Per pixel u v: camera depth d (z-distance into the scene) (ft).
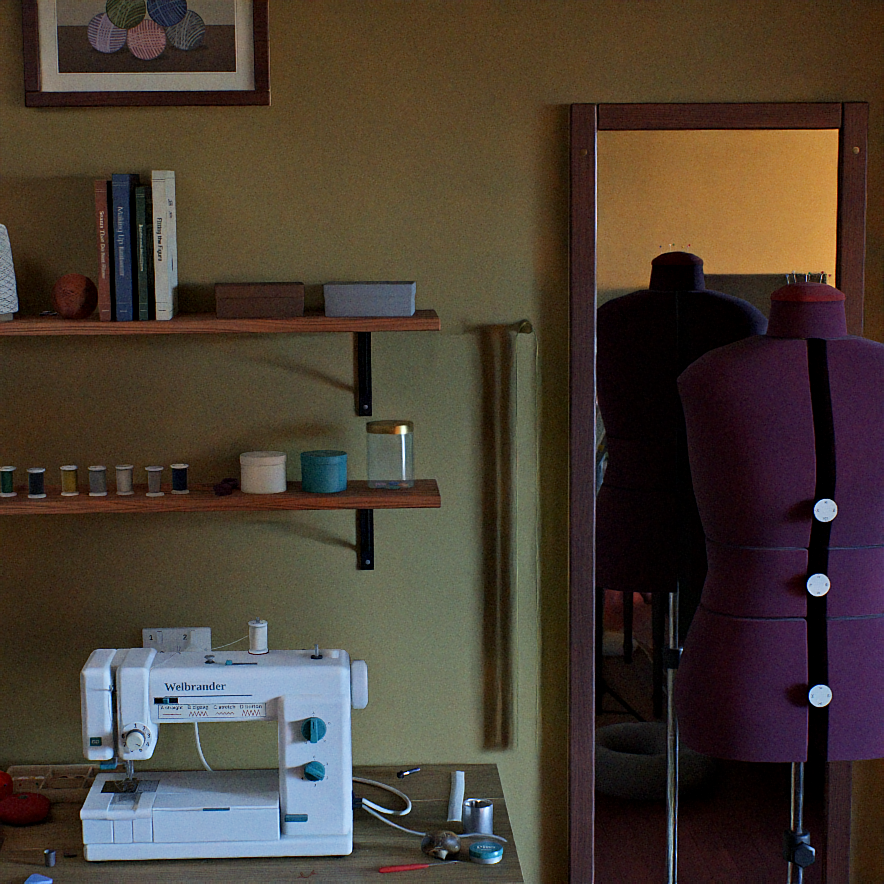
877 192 10.190
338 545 10.339
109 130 9.958
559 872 10.670
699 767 10.563
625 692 10.480
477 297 10.175
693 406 8.352
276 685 8.969
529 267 10.164
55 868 8.935
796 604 8.352
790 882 8.808
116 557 10.292
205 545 10.305
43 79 9.865
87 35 9.843
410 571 10.378
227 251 10.079
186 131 9.977
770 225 10.138
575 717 10.433
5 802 9.545
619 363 10.209
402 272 10.137
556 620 10.456
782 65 10.068
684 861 10.640
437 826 9.475
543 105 10.042
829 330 8.293
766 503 8.197
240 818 8.958
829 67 10.081
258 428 10.225
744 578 8.386
